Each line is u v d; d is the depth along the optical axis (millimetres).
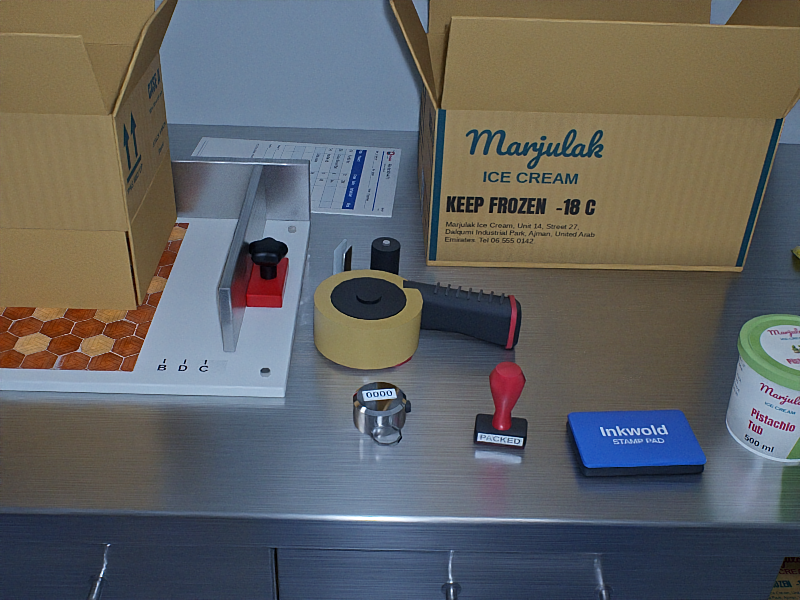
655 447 805
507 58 908
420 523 748
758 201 1040
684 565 820
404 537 757
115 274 932
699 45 895
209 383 863
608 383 905
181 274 1020
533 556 811
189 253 1059
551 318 996
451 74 927
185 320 947
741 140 998
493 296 938
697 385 907
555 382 903
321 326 901
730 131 992
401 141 1375
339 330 882
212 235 1095
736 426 835
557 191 1027
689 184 1026
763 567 822
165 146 1046
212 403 857
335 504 756
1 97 819
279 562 813
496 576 826
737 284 1069
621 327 987
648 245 1069
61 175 871
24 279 935
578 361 933
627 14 1189
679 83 939
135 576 822
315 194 1217
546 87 943
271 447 810
